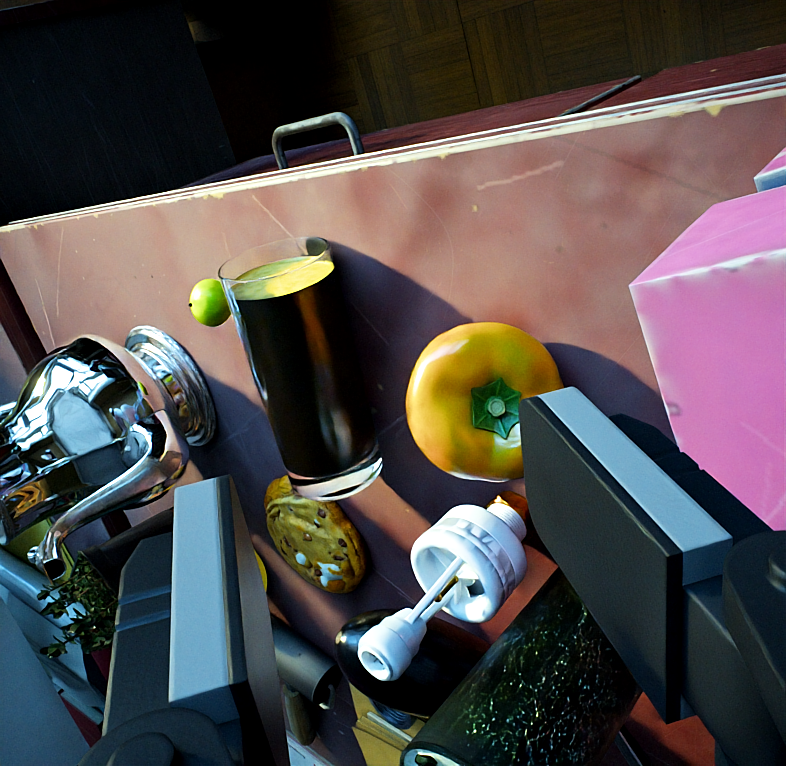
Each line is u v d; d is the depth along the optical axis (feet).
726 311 0.468
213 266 1.780
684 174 1.011
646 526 0.249
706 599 0.236
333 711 2.537
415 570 1.437
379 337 1.536
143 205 1.846
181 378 2.048
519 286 1.262
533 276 1.236
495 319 1.327
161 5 3.568
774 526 0.515
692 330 0.489
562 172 1.119
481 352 1.203
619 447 0.290
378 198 1.365
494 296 1.305
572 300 1.211
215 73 4.348
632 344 1.180
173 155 3.664
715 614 0.230
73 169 3.329
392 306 1.471
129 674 0.245
